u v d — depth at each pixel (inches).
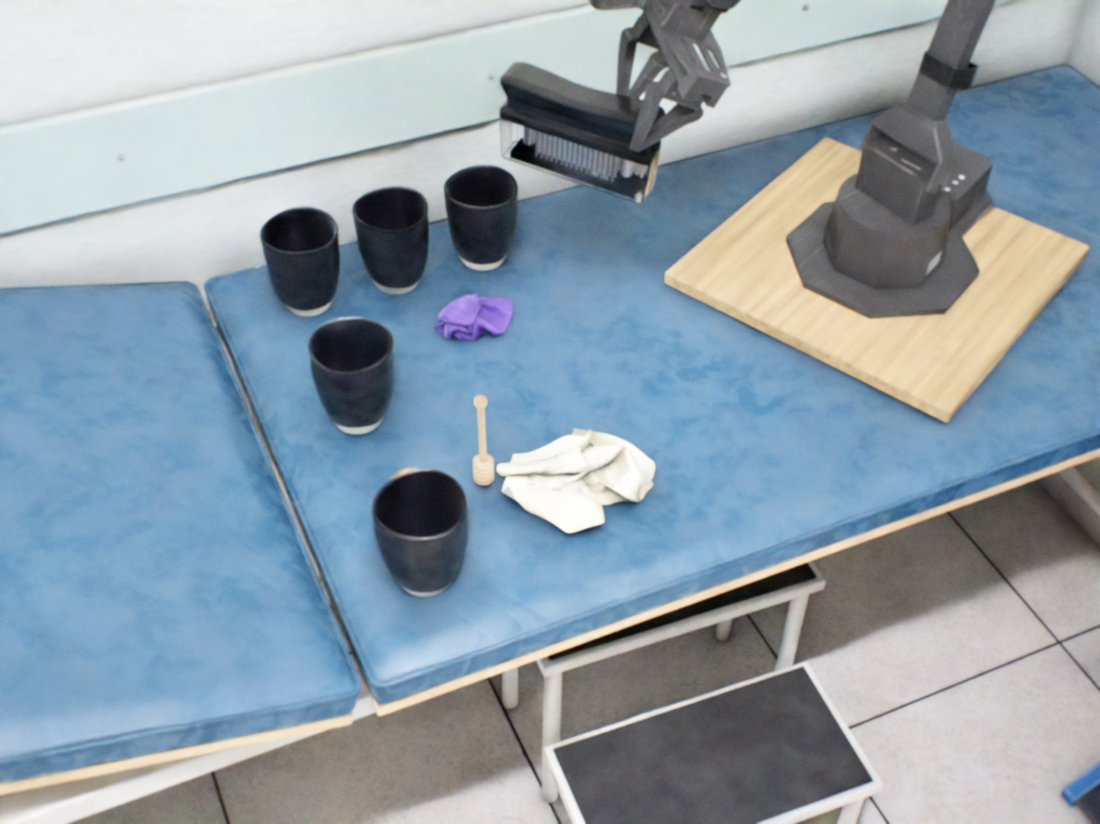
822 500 52.96
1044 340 59.80
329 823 73.01
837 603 83.93
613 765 68.20
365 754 75.98
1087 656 81.48
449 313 59.25
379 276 60.02
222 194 61.09
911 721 78.10
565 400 56.72
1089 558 86.80
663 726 69.83
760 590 67.65
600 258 63.21
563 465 51.34
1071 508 88.98
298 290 58.19
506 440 55.05
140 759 44.35
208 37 55.94
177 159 58.38
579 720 77.76
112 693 43.75
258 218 62.72
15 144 54.92
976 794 74.90
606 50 63.94
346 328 54.17
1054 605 84.12
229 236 62.71
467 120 63.28
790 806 66.78
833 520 52.70
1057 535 88.10
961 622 83.08
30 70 53.76
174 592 47.58
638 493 52.83
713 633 82.18
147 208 59.98
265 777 74.87
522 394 56.95
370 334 54.33
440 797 74.20
